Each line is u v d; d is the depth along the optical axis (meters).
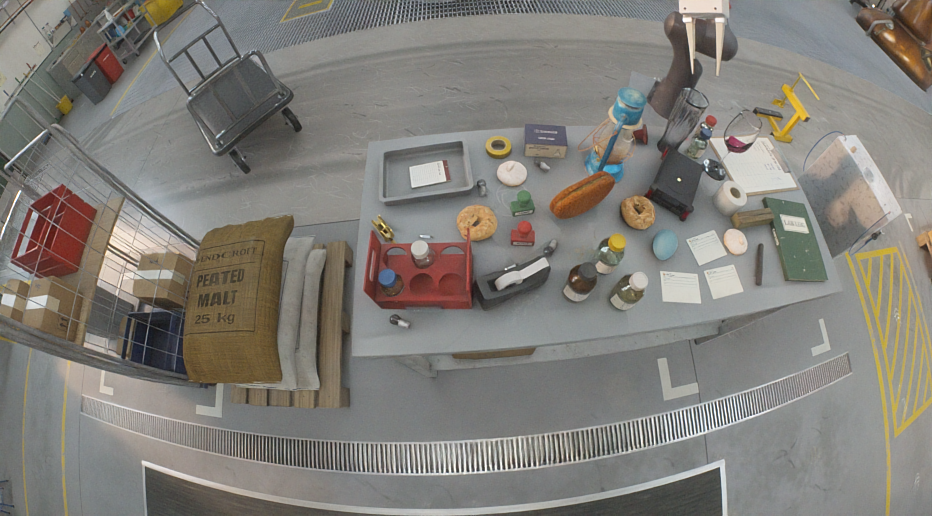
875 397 1.151
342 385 1.498
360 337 0.721
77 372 1.515
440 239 0.808
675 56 0.907
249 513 1.225
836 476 1.027
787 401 1.282
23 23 1.838
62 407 1.390
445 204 0.847
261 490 1.282
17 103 2.312
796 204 0.777
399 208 0.850
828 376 1.285
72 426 1.337
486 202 0.843
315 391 1.391
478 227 0.787
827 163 1.070
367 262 0.655
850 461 1.037
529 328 0.711
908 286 1.393
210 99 2.083
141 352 1.320
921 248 1.499
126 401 1.448
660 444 1.296
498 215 0.826
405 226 0.828
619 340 1.303
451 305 0.736
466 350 0.700
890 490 0.838
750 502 1.099
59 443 1.263
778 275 0.712
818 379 1.291
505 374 1.487
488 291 0.686
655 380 1.420
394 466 1.340
